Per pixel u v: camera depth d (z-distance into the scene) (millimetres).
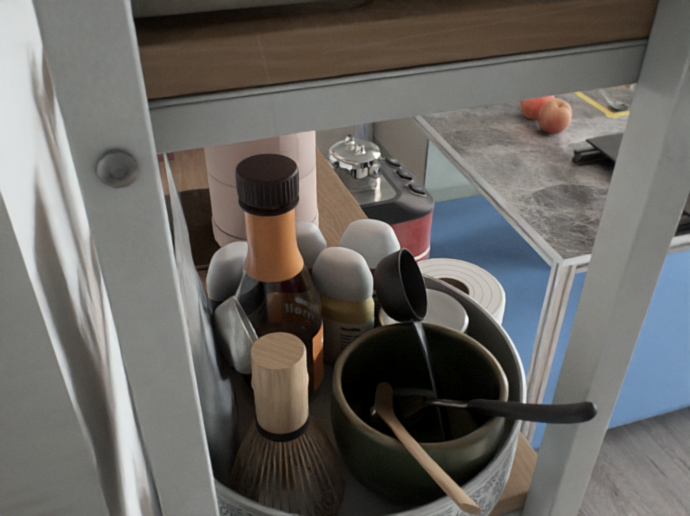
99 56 153
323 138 3179
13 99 277
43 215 295
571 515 363
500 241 2387
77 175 168
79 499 299
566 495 349
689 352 1936
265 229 338
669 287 2179
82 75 154
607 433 1986
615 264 266
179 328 204
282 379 287
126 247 183
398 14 198
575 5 212
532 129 1704
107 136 164
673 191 245
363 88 203
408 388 397
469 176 1585
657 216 250
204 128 193
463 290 710
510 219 1436
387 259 365
